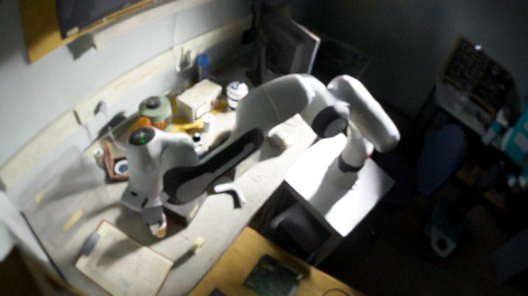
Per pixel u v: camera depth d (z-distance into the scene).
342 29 2.721
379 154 1.777
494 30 1.685
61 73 0.712
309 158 1.259
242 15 1.501
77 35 0.678
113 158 0.986
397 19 2.301
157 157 0.614
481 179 1.499
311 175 1.196
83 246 0.747
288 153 1.198
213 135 1.198
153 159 0.602
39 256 0.606
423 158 1.600
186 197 0.592
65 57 0.695
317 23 2.668
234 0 1.349
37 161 0.735
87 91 0.866
